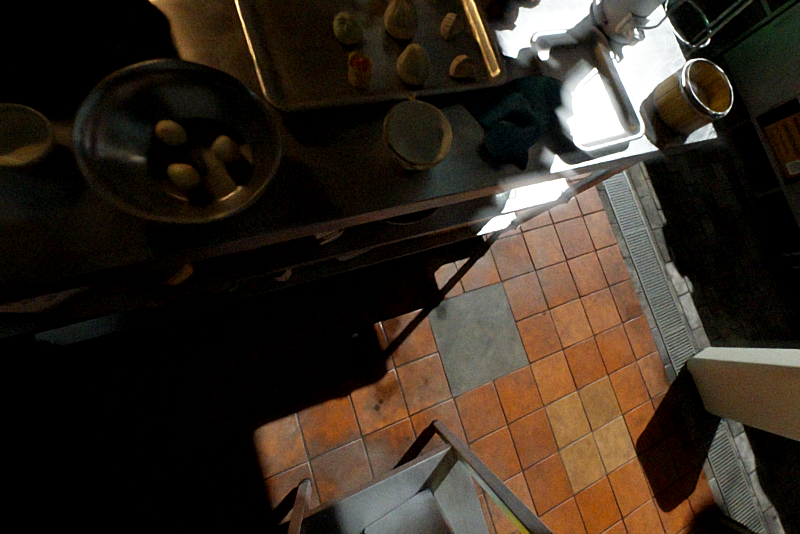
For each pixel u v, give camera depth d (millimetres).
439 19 505
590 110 559
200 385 1030
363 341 1189
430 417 1206
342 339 1170
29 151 328
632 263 1609
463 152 474
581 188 926
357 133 434
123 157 339
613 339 1494
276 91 406
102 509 916
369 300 1223
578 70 569
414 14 450
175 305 930
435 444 1193
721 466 1536
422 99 471
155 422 981
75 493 904
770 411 1294
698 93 607
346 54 450
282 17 434
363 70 418
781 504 1590
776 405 1267
